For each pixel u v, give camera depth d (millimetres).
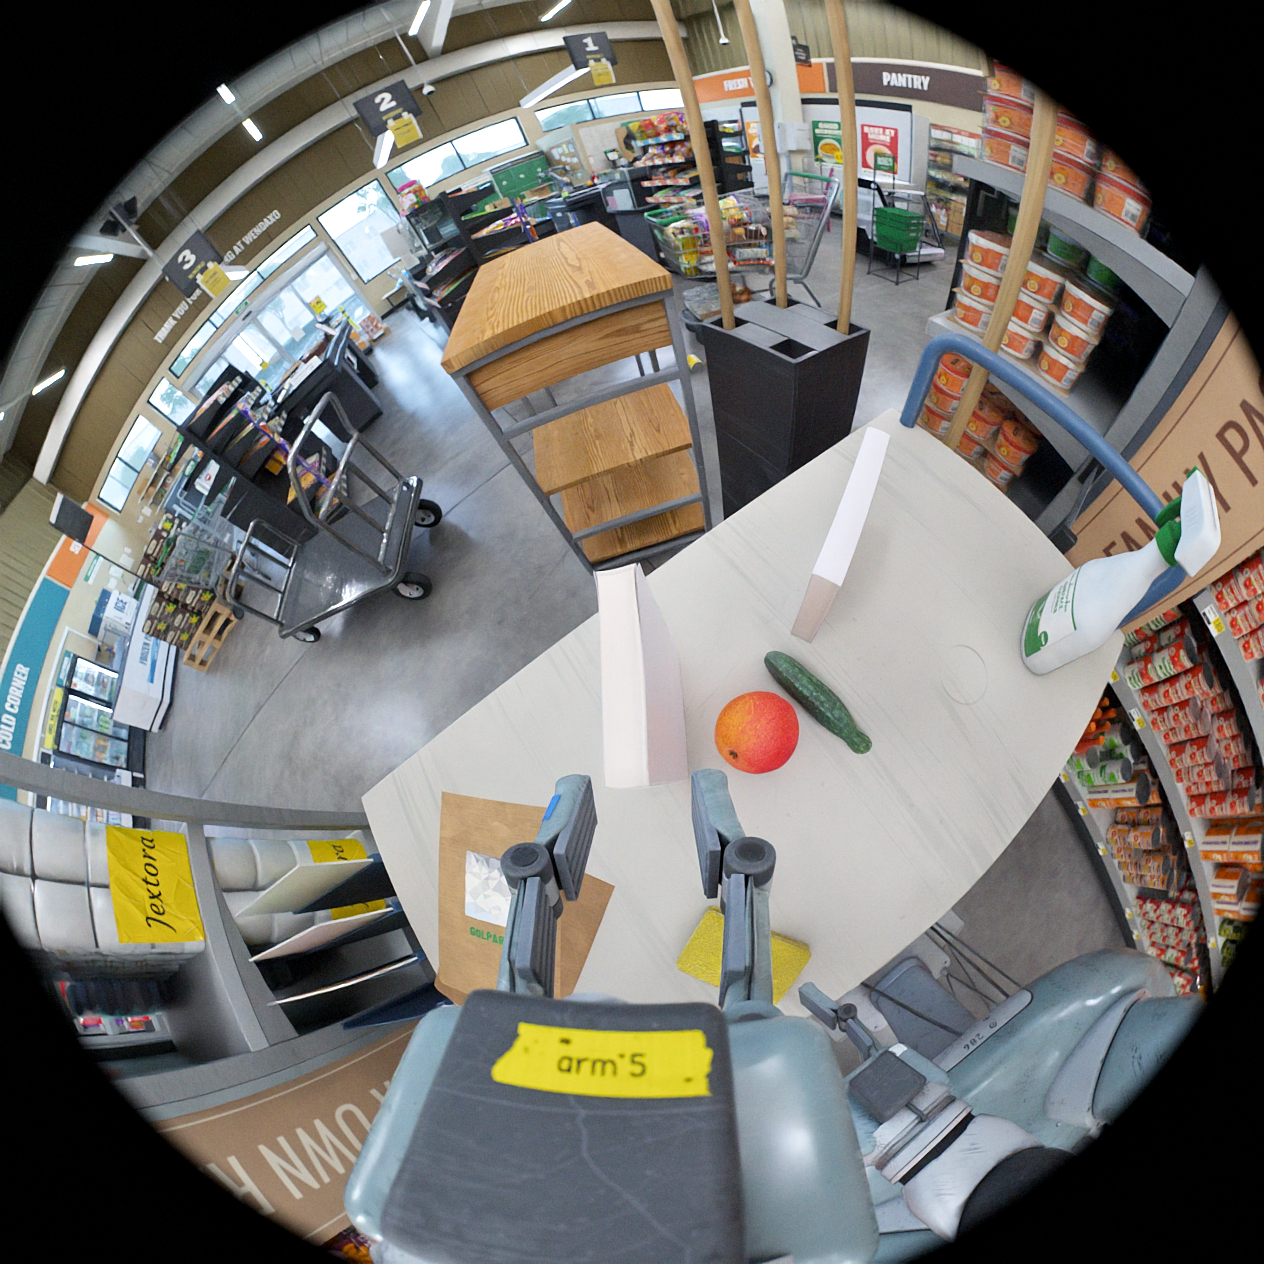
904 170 1654
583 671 422
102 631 2721
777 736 284
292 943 278
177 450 1110
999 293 193
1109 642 247
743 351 605
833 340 531
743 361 628
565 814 118
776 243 481
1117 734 494
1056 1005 98
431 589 1666
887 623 353
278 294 3564
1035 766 250
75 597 2224
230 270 1331
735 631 395
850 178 256
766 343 563
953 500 374
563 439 1152
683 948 294
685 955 274
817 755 331
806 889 288
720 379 735
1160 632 333
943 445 403
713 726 367
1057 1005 97
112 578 3280
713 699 376
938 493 383
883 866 274
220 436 1268
